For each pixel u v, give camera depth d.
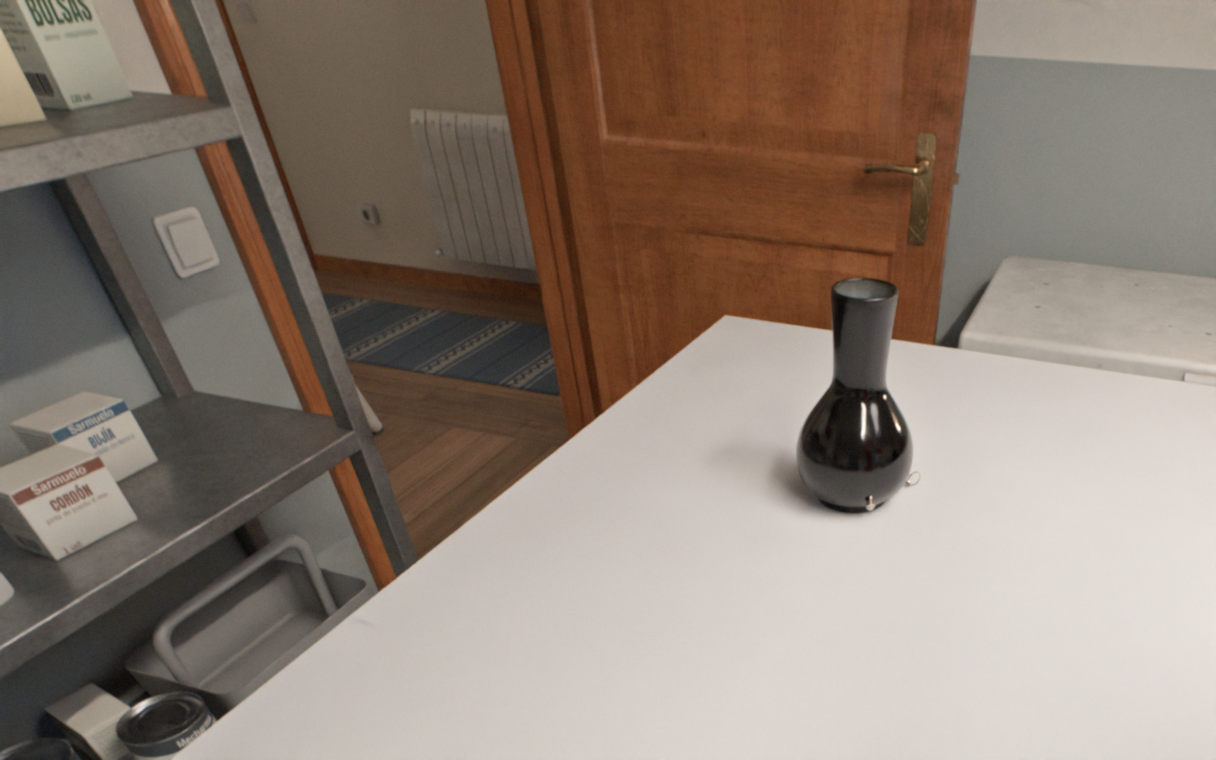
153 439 1.198
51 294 1.144
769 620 0.911
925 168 1.810
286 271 1.079
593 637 0.885
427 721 0.792
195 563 1.432
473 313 4.086
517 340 3.835
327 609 1.481
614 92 1.932
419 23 3.560
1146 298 1.786
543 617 0.909
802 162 1.900
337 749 0.765
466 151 3.729
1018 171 1.967
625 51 1.868
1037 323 1.669
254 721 0.789
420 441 3.125
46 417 1.051
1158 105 1.807
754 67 1.811
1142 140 1.855
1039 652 0.878
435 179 3.859
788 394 1.328
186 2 0.893
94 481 0.988
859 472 1.002
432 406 3.340
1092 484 1.135
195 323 1.335
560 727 0.789
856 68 1.754
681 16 1.791
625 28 1.839
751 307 2.162
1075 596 0.950
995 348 1.630
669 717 0.801
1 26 0.869
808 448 1.018
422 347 3.758
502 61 2.002
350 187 4.158
